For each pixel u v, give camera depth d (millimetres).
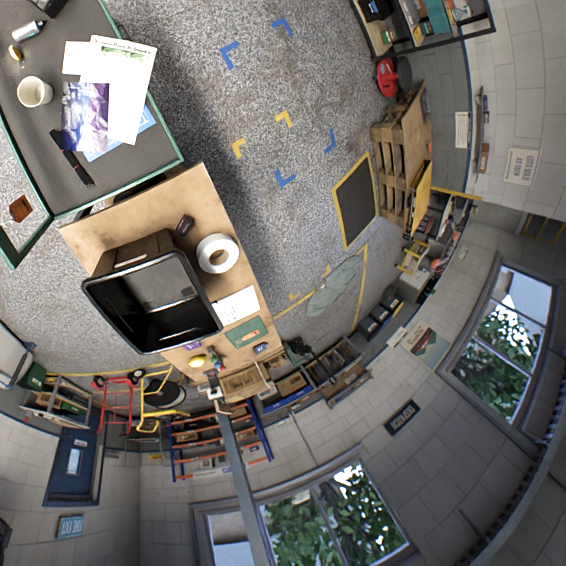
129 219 777
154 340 595
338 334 1409
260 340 743
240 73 1558
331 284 1452
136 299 755
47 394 999
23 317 1478
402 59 1185
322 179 1526
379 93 1551
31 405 718
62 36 706
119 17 1573
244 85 1555
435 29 643
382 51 1465
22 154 693
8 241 428
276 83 1555
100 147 690
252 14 1574
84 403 1355
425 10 809
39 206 1525
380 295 1423
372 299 1428
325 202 1518
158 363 1452
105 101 695
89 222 776
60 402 934
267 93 1553
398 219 1168
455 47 559
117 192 667
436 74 938
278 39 1567
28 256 1509
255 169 1533
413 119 1092
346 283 1449
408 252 1252
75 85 700
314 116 1546
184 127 1545
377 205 1508
